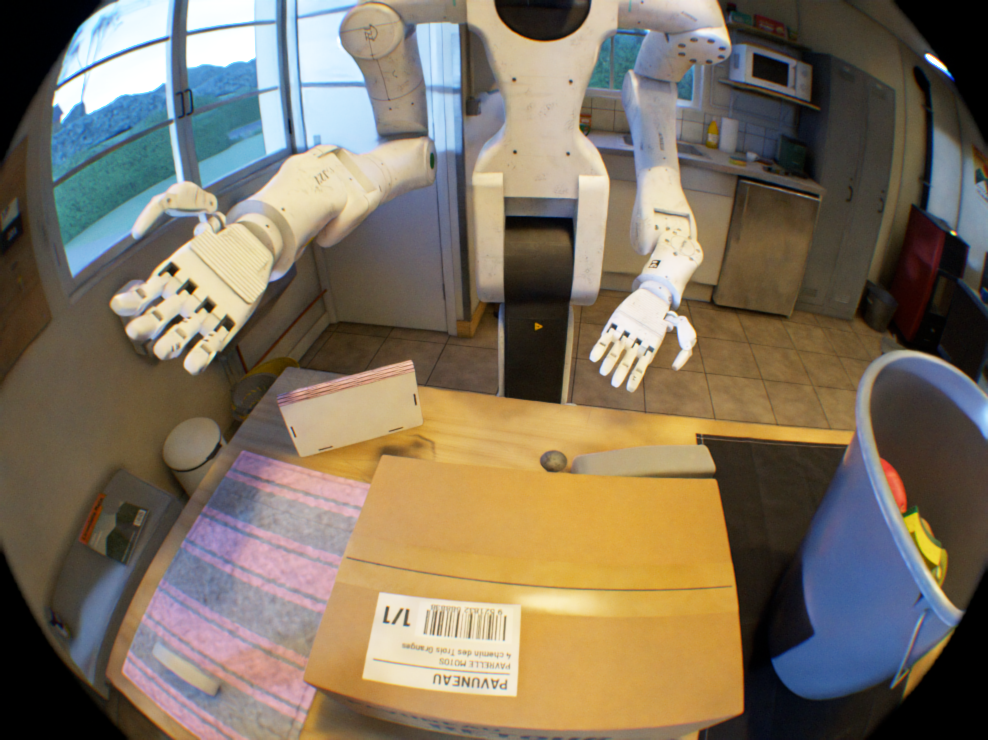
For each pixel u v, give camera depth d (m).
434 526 0.341
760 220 2.229
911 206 2.122
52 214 0.723
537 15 0.468
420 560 0.316
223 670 0.316
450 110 1.737
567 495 0.364
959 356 1.326
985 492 0.194
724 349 2.311
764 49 1.800
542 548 0.324
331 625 0.267
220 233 0.304
